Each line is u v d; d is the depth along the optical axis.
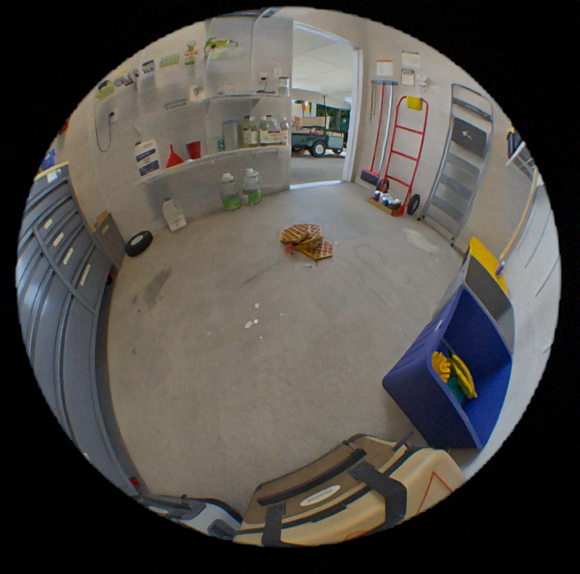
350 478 0.127
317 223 1.076
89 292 0.403
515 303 0.269
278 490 0.141
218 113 0.721
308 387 0.447
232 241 0.933
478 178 0.530
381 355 0.505
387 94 0.761
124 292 0.657
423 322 0.579
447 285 0.724
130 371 0.395
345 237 0.976
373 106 1.009
